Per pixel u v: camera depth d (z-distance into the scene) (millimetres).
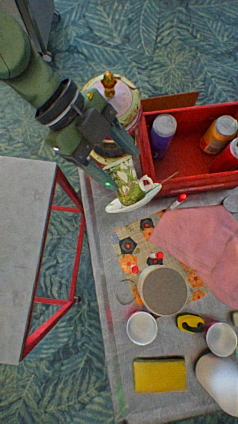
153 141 594
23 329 611
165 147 611
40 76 274
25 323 614
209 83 1831
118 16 1947
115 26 1926
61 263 1537
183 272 644
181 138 714
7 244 654
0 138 1709
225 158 578
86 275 1525
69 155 325
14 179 692
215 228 637
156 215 675
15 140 1707
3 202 678
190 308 627
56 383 1397
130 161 395
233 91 1820
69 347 1437
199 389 589
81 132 310
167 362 582
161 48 1890
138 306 624
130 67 1849
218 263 649
